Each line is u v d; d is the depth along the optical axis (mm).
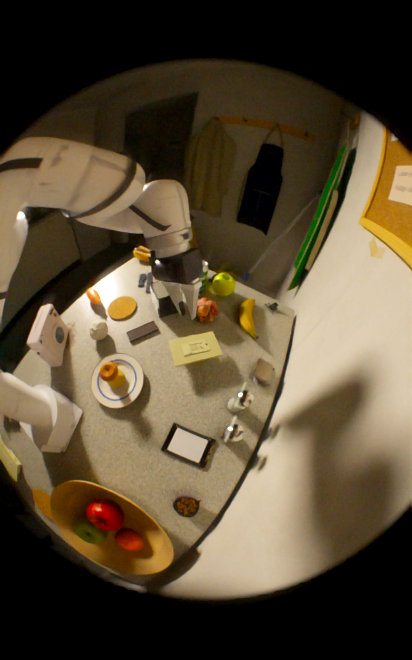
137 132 1267
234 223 1345
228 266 1725
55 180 59
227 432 255
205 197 1184
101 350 397
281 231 1189
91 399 317
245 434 323
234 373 412
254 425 337
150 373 384
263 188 956
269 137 602
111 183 103
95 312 467
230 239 1486
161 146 1773
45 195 64
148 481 235
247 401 288
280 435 268
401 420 53
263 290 1703
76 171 68
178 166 2066
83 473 204
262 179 890
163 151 1860
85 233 1560
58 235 1213
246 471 286
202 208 1287
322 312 357
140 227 217
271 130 523
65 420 237
